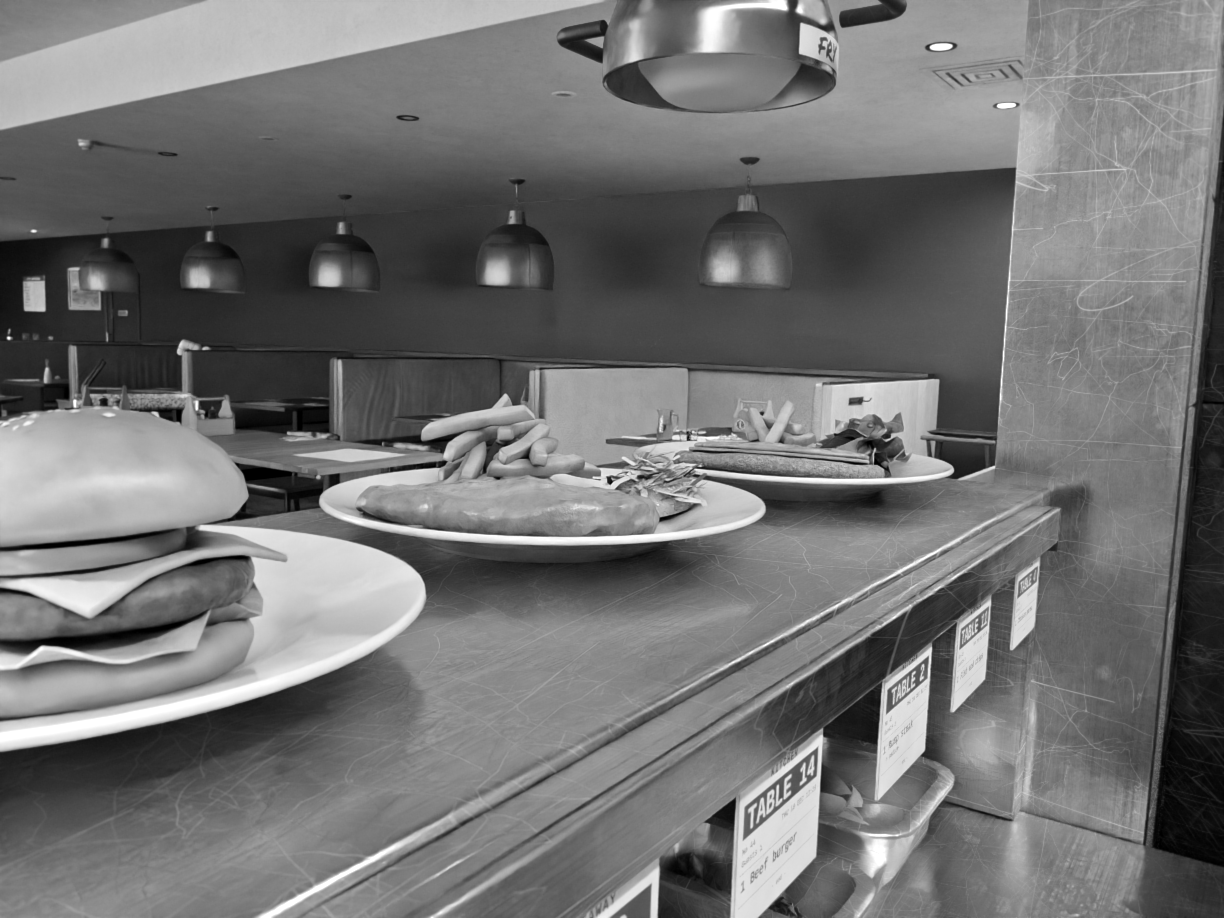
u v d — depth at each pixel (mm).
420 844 252
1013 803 931
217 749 297
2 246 14694
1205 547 1031
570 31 761
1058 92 890
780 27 655
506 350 9190
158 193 8995
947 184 6789
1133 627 889
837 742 954
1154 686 883
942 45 3945
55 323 13962
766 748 365
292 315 10934
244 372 9164
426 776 283
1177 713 1058
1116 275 875
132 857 235
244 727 314
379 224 10029
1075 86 882
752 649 411
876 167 6686
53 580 278
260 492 5746
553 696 349
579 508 532
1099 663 908
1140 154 857
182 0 4893
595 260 8532
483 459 656
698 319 7995
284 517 668
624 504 540
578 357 8718
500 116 5464
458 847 252
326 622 372
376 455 5032
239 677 301
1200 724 1047
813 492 786
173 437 307
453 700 342
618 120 5481
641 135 5866
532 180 7666
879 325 7142
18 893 218
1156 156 850
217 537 348
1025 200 913
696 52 654
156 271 12401
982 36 3822
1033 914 780
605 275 8484
